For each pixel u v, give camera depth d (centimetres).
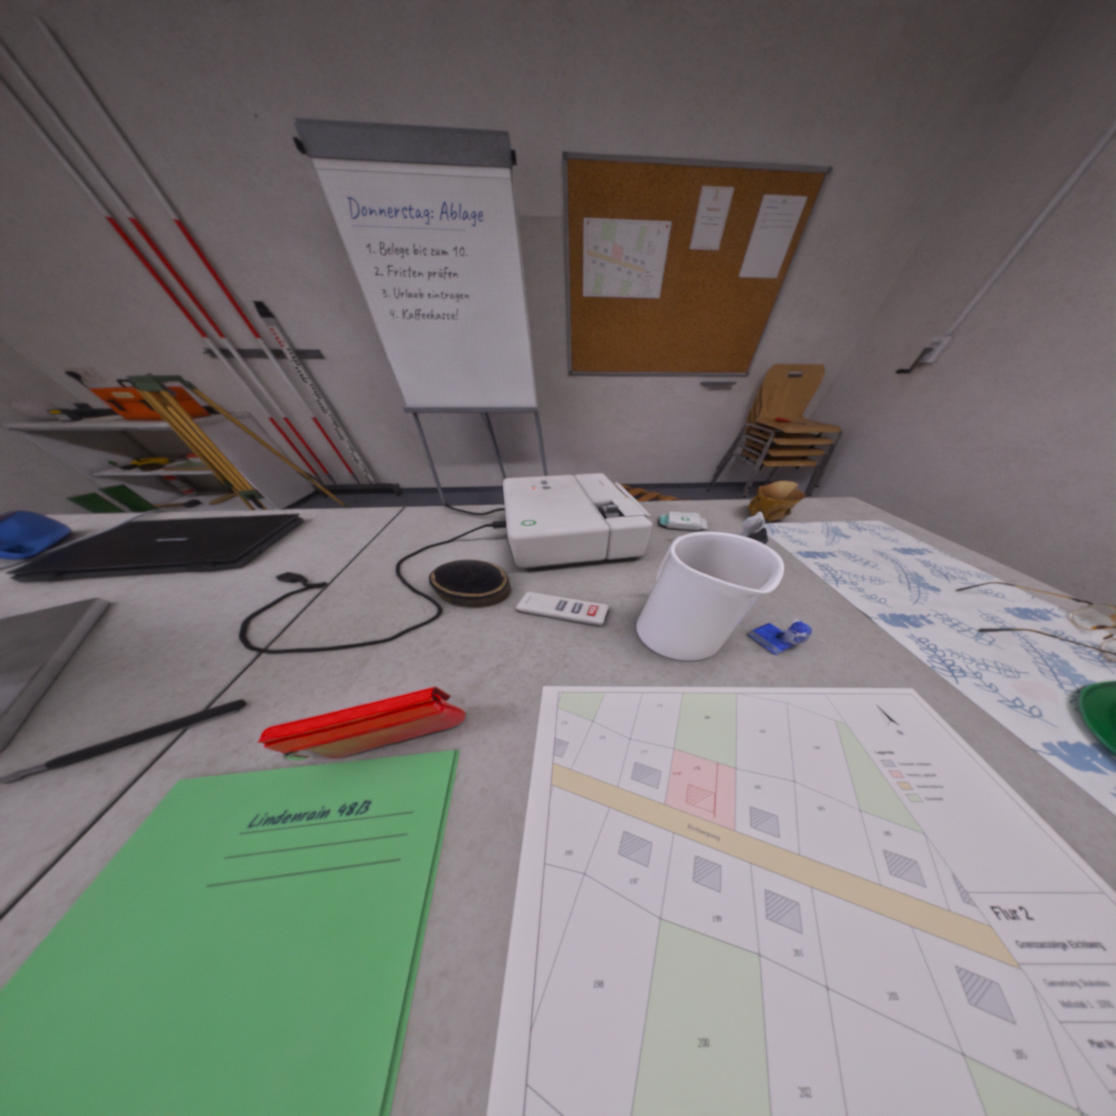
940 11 103.3
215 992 16.5
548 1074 14.8
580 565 51.7
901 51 108.6
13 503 154.1
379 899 19.4
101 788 24.5
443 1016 16.1
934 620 41.2
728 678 33.5
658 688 32.4
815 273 155.6
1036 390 116.1
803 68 109.9
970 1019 16.2
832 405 201.4
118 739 26.7
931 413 148.9
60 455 167.6
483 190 107.2
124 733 28.1
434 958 17.7
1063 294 108.5
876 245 148.8
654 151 122.1
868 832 22.6
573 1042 15.5
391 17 97.8
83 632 37.6
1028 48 109.9
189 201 124.0
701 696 31.6
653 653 36.3
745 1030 15.9
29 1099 14.1
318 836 21.9
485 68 105.7
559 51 104.2
